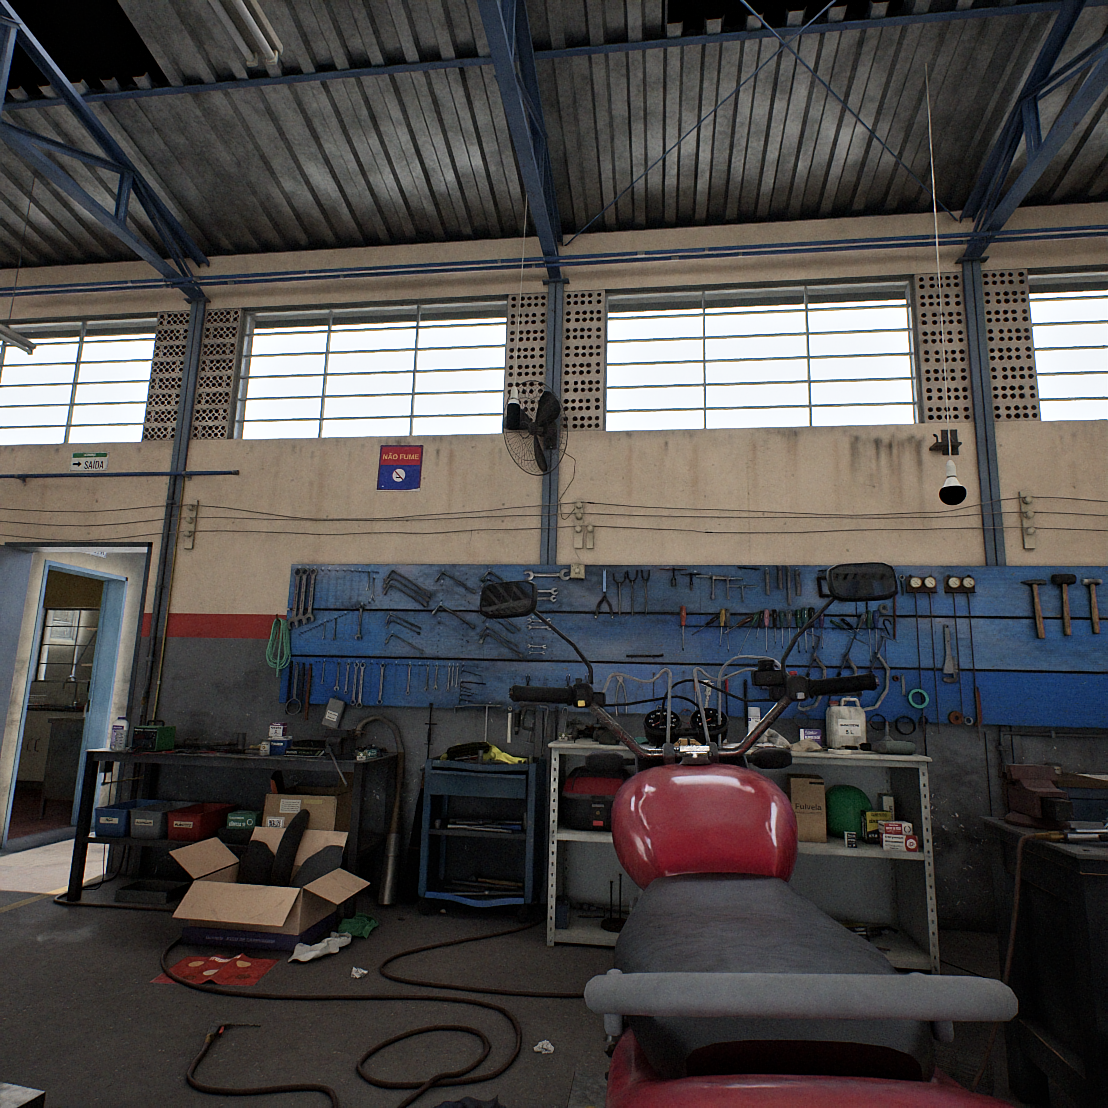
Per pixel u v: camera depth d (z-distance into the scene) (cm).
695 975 44.4
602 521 461.5
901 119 417.2
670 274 485.7
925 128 419.3
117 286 545.3
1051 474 429.4
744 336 476.9
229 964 313.6
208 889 345.0
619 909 375.3
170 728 426.9
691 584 439.5
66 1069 229.9
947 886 397.9
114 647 631.7
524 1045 253.4
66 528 513.8
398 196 482.4
